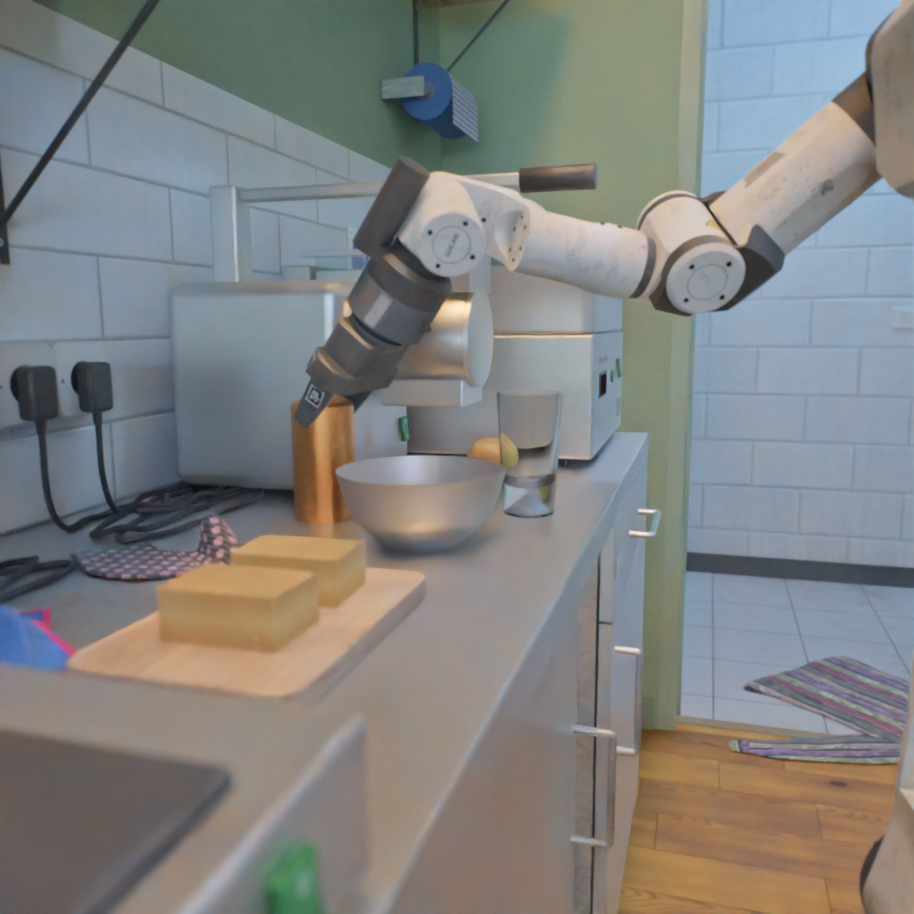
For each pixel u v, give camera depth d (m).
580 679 1.126
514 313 1.233
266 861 0.242
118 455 1.045
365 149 1.752
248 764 0.278
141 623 0.570
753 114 3.388
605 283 0.847
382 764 0.420
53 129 0.921
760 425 3.571
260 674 0.486
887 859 0.702
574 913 1.185
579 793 1.153
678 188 2.071
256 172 1.331
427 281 0.817
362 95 1.726
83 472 0.988
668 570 2.230
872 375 3.414
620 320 1.544
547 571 0.741
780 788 2.013
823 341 3.447
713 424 3.627
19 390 0.827
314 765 0.278
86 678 0.346
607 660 1.121
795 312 3.460
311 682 0.479
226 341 1.019
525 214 0.830
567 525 0.907
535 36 2.113
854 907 1.605
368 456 1.075
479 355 1.044
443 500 0.758
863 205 3.326
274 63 1.382
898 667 2.704
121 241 1.035
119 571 0.736
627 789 1.487
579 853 1.167
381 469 0.899
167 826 0.231
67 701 0.325
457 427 1.287
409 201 0.792
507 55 2.140
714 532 3.699
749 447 3.598
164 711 0.316
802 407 3.511
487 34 2.146
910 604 3.297
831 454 3.507
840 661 2.744
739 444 3.608
